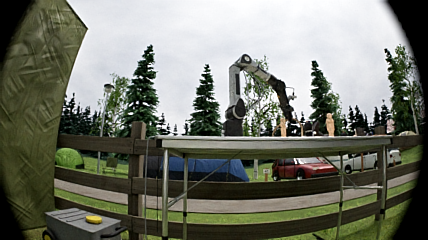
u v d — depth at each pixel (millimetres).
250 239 1150
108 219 1008
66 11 1118
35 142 975
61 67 1241
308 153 1171
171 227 1192
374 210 1108
